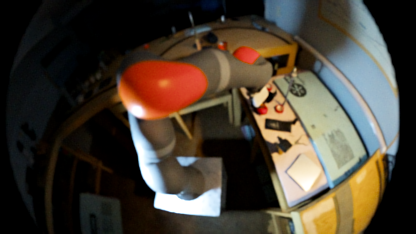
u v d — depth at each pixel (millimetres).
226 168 1529
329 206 322
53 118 1287
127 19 4039
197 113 2076
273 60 1535
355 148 487
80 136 2012
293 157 625
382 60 201
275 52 975
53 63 1464
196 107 1442
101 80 1311
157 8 4152
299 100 770
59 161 1338
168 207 797
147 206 1436
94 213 1070
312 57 861
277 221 697
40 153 760
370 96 394
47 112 1321
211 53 351
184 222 1267
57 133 1022
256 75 415
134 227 1290
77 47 2113
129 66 243
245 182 1389
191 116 2069
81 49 2242
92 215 1030
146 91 228
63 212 897
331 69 648
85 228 842
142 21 4370
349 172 439
